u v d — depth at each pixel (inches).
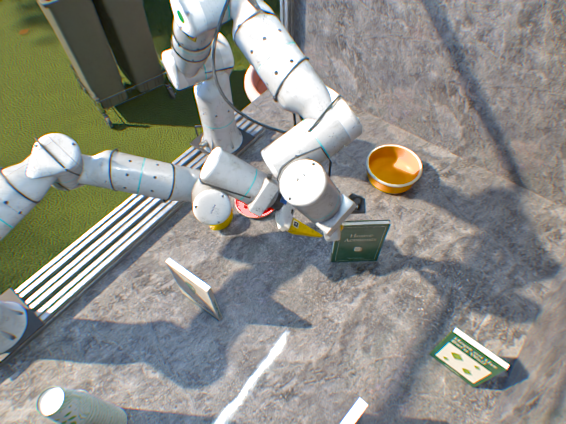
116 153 42.41
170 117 112.62
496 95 51.73
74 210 95.21
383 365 44.78
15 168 36.60
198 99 53.79
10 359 46.03
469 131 57.78
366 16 56.04
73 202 96.55
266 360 45.35
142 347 46.47
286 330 47.23
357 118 32.95
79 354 46.18
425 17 50.87
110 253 51.88
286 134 34.08
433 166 60.90
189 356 45.79
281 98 33.73
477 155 59.62
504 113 52.65
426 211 56.30
